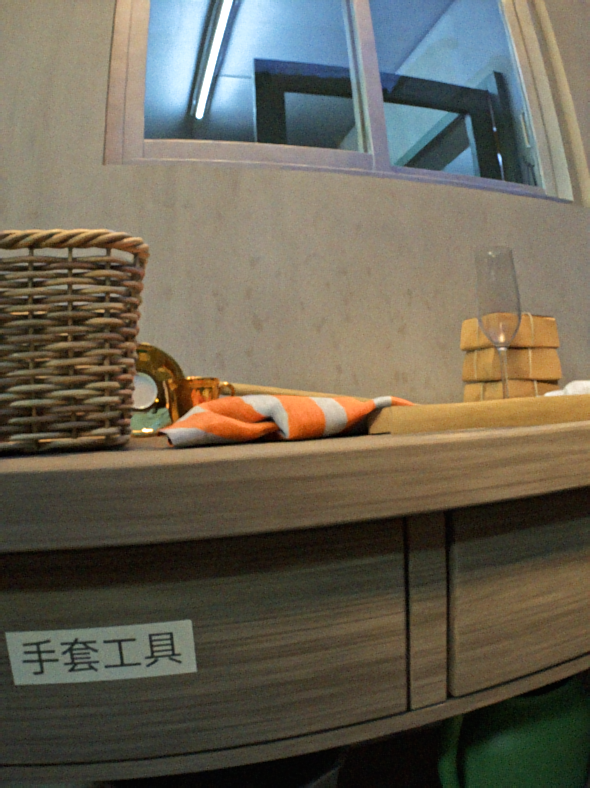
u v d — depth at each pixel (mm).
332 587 275
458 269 980
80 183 804
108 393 317
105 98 818
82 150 806
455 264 979
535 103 1166
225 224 866
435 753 780
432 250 967
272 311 881
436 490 259
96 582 244
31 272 293
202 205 857
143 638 248
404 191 958
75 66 804
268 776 602
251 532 235
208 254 856
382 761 775
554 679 317
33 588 235
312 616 272
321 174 915
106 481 219
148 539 222
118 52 859
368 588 281
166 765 250
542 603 312
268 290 881
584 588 322
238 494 234
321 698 271
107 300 312
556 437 281
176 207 845
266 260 882
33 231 292
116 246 311
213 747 254
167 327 835
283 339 884
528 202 1037
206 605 257
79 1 806
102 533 217
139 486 222
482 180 1104
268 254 883
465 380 872
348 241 923
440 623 295
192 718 252
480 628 299
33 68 784
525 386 799
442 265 971
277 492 238
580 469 285
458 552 296
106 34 820
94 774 239
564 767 562
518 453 273
